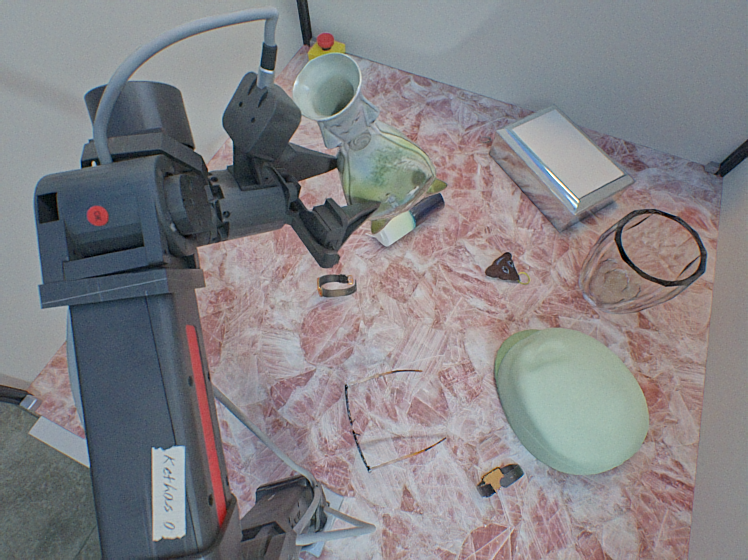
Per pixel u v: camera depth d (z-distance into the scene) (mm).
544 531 606
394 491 626
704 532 583
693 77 777
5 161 525
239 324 738
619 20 750
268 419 668
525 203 862
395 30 950
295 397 684
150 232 210
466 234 827
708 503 596
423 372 705
